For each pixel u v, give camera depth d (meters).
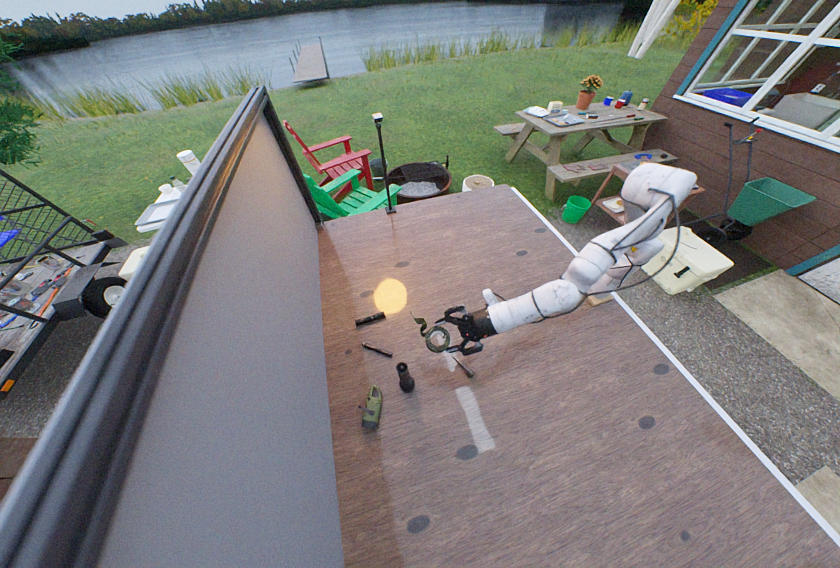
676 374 0.785
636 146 2.797
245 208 0.562
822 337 1.665
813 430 1.316
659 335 1.750
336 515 0.591
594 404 0.746
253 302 0.500
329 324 0.967
